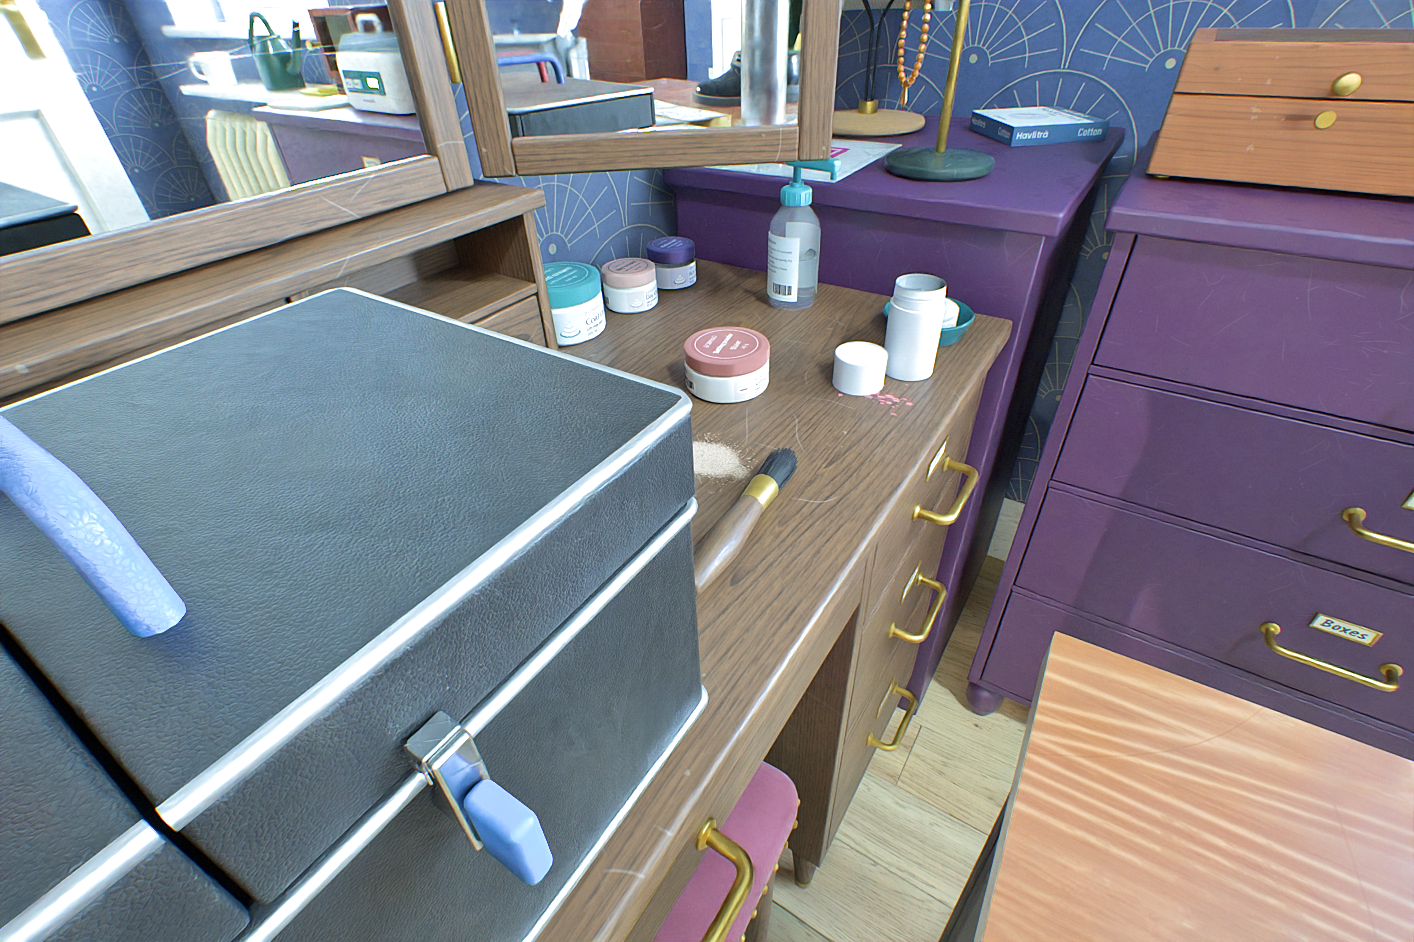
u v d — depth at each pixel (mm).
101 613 156
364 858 164
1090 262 1077
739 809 586
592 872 279
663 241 791
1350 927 215
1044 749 267
